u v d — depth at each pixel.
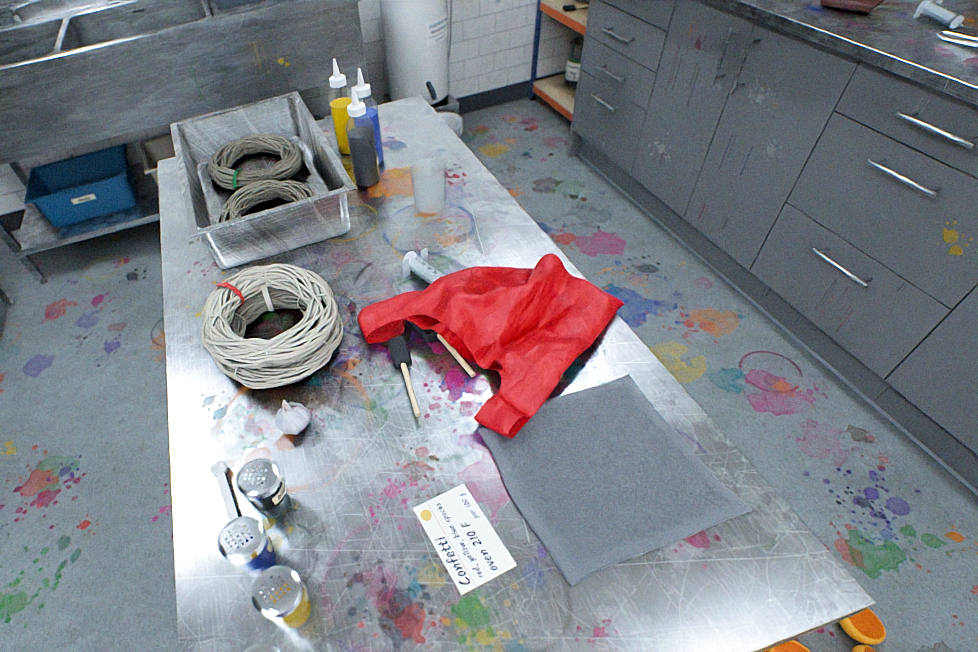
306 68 2.300
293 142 1.353
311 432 0.775
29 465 1.958
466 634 0.580
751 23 1.655
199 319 0.963
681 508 0.638
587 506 0.653
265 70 2.259
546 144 2.990
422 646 0.577
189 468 0.759
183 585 0.651
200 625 0.618
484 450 0.723
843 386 1.782
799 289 1.780
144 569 1.649
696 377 1.871
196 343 0.923
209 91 2.255
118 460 1.926
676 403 0.736
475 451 0.724
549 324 0.821
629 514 0.640
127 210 2.646
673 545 0.615
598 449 0.700
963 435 1.440
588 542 0.625
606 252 2.348
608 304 0.834
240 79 2.256
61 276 2.704
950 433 1.470
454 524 0.659
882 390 1.680
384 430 0.763
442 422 0.760
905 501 1.520
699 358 1.922
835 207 1.581
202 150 1.315
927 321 1.439
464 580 0.615
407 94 2.783
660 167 2.229
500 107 3.337
